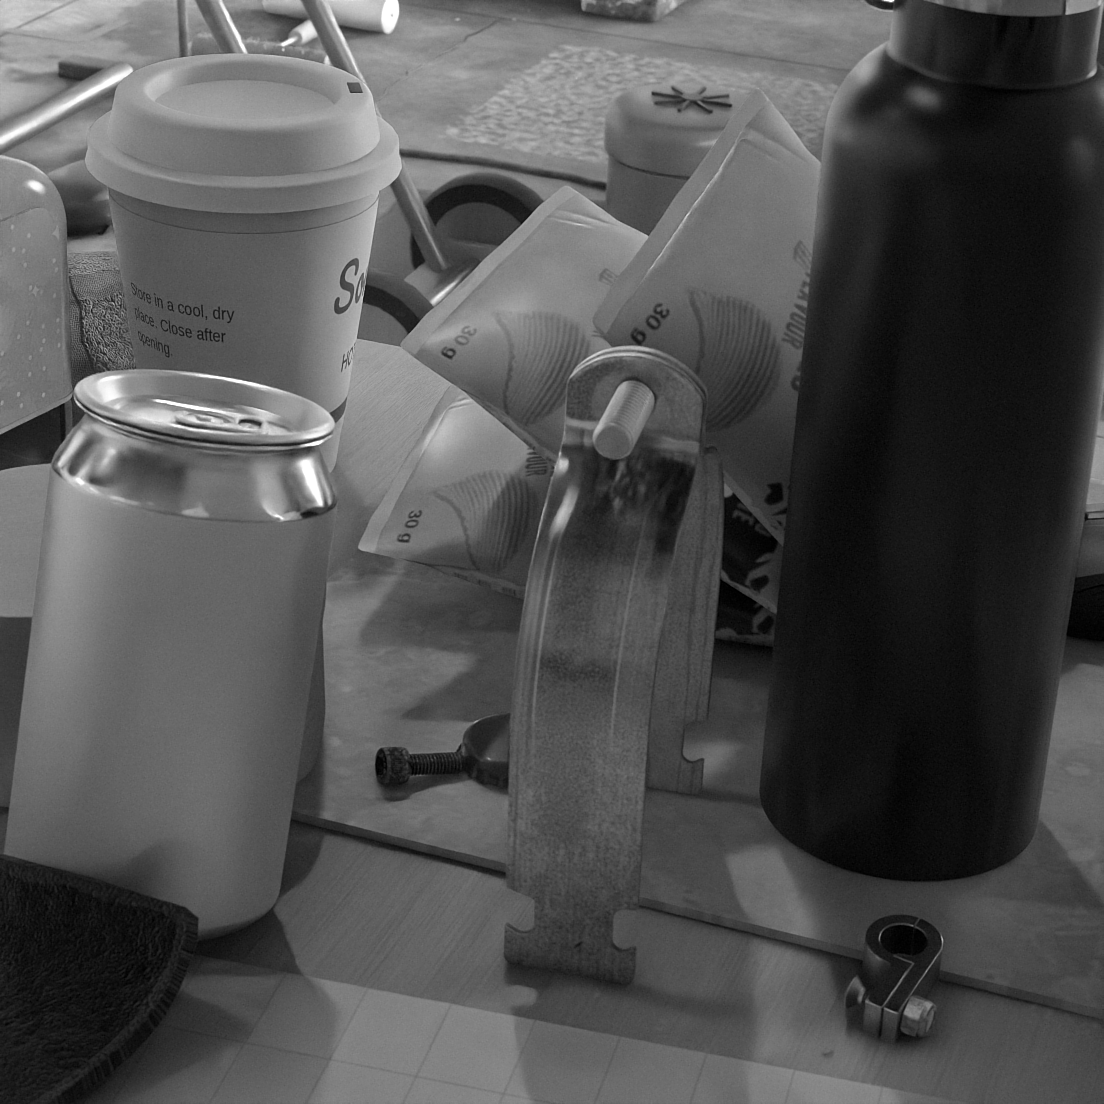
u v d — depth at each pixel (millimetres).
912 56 620
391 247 3680
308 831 705
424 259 3411
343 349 868
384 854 697
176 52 4429
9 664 682
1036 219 613
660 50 4580
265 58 875
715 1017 642
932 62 616
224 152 813
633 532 616
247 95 859
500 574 789
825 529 663
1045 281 621
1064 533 661
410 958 657
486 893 684
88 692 618
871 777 680
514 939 653
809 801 694
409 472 828
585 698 614
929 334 627
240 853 635
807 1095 605
